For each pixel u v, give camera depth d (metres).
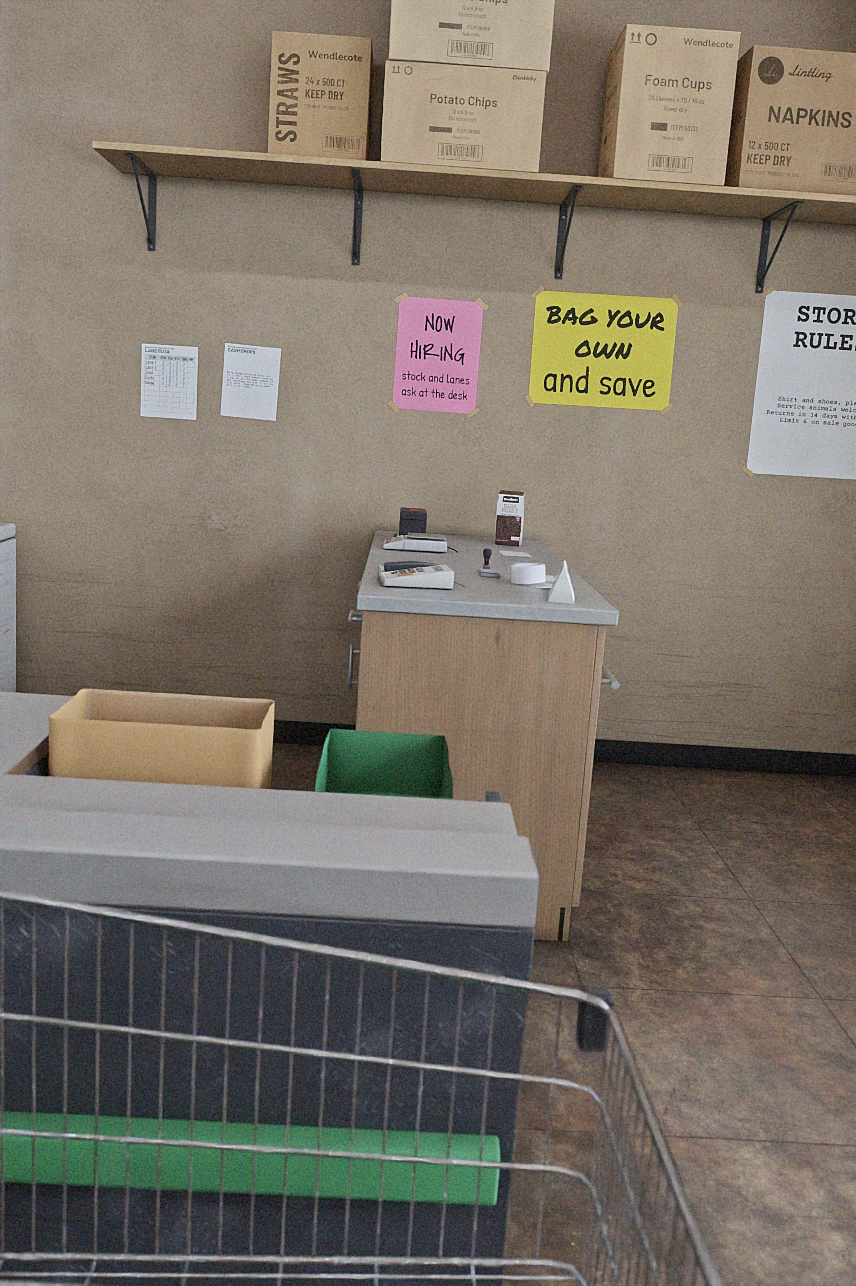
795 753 4.870
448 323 4.521
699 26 4.332
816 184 4.097
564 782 3.055
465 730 3.024
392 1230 1.325
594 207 4.448
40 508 4.636
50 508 4.636
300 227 4.447
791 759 4.875
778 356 4.563
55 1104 1.289
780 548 4.708
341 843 1.298
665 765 4.872
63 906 1.040
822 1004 2.884
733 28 4.335
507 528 4.377
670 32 3.942
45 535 4.656
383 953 1.260
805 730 4.856
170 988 1.264
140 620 4.727
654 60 3.957
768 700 4.829
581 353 4.550
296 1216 1.320
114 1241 1.322
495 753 3.037
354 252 4.462
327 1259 1.095
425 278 4.489
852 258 4.498
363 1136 1.292
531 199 4.382
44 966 1.257
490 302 4.510
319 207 4.434
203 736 1.714
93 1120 1.287
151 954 1.257
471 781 3.051
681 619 4.758
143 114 4.362
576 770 3.049
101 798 1.495
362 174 4.132
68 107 4.354
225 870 1.240
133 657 4.756
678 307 4.523
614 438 4.615
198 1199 1.314
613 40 4.337
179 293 4.487
